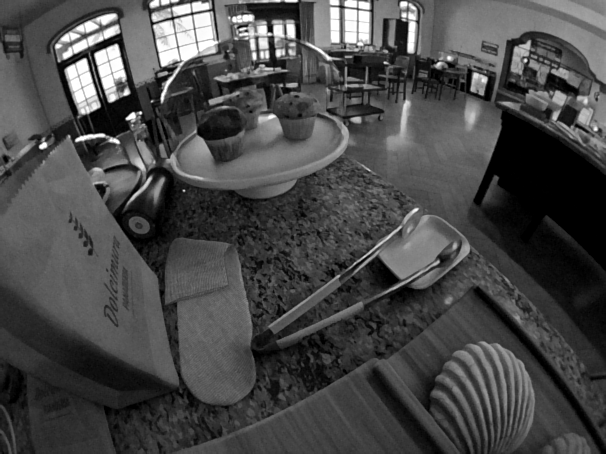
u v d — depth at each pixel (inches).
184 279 10.72
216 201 15.36
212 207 14.93
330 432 3.17
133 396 6.19
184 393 7.19
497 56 175.14
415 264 10.65
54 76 89.74
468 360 5.10
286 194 15.43
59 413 4.86
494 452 3.08
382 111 120.92
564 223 42.16
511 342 6.39
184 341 8.62
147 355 6.24
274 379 7.73
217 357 8.21
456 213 67.38
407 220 10.24
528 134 43.82
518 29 128.83
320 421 3.32
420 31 223.70
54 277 3.35
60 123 116.62
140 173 14.89
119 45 111.92
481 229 61.95
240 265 11.41
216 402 6.96
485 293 7.78
